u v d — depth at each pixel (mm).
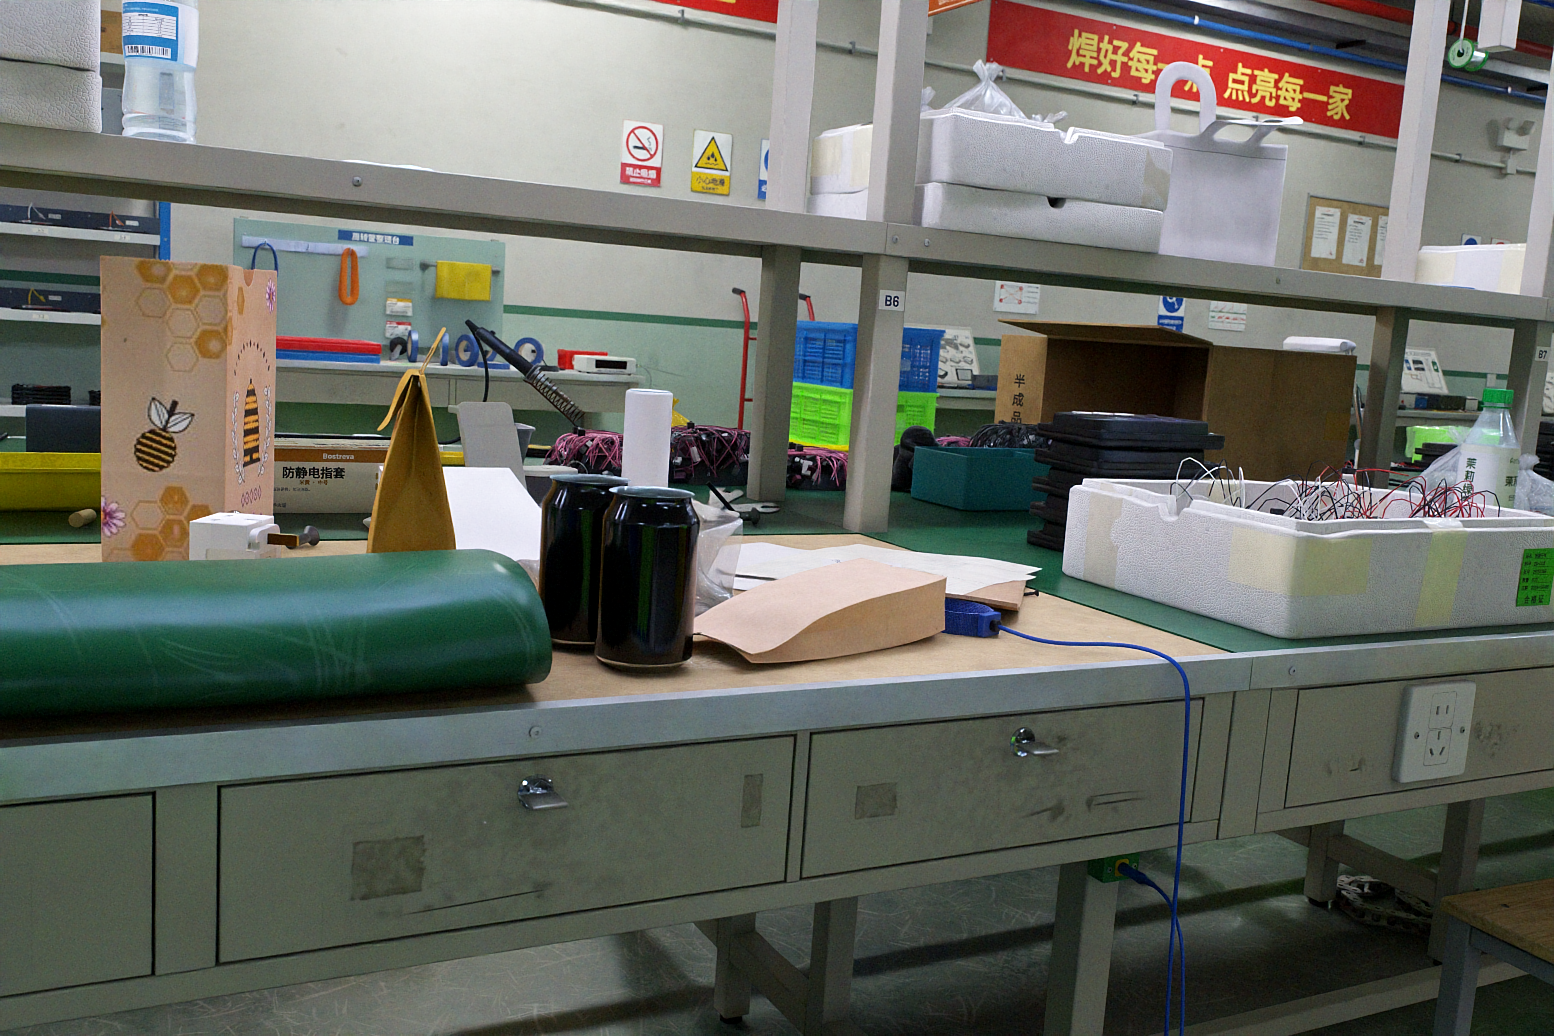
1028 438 2151
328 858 756
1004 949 2227
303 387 5081
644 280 6288
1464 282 2280
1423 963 2282
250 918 741
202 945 731
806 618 963
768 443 1811
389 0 5592
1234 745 1076
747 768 872
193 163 1199
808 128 1768
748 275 6528
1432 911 2425
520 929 816
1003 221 1596
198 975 733
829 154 1765
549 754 808
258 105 5424
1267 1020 1757
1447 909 1389
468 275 5668
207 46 5309
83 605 720
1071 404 2636
